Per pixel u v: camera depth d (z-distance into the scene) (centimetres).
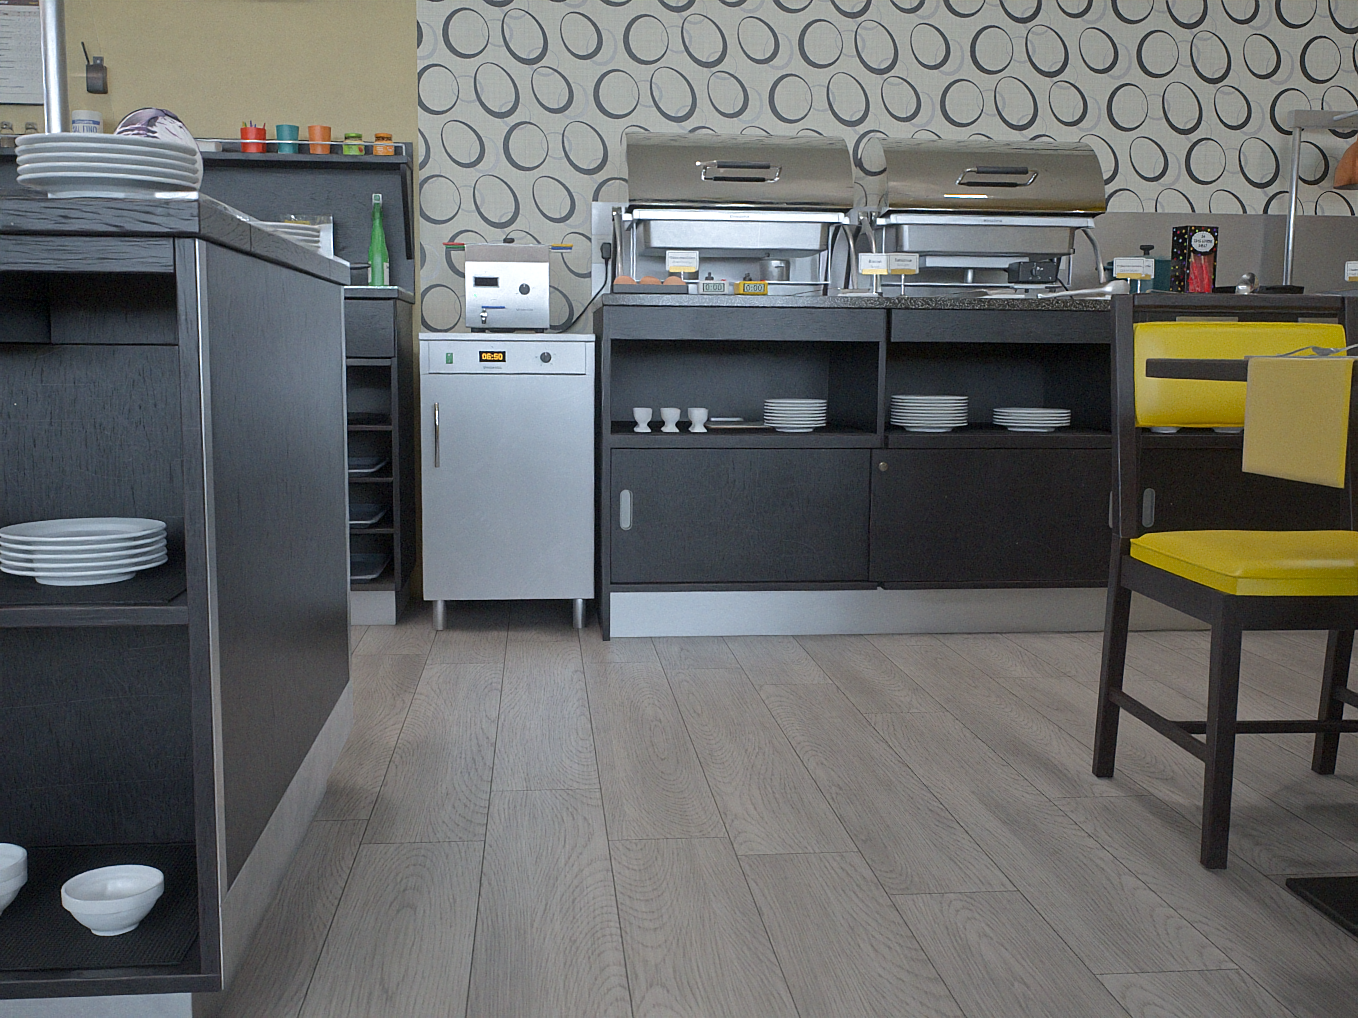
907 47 408.0
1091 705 291.1
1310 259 426.9
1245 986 161.8
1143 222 420.2
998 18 409.6
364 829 212.5
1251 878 195.3
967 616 365.8
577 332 408.7
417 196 399.4
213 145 378.9
